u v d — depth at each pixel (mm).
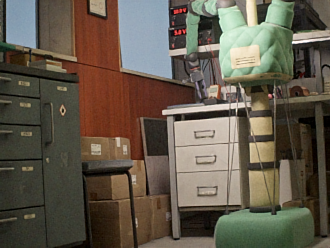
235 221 3077
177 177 3800
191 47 3920
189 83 5427
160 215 3975
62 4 3869
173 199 3819
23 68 2523
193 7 3701
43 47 3923
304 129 4254
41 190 2587
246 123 3803
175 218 3810
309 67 4291
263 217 3016
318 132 3433
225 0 3374
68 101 2822
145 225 3740
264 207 3174
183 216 3901
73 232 2783
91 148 3180
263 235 2977
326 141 5230
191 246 3481
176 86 5223
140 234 3668
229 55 3193
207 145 3719
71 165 2810
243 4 5960
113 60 4269
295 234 3000
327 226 3416
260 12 4460
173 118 3847
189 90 5476
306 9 4359
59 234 2681
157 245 3607
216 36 4084
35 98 2624
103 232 3481
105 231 3476
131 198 3297
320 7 5620
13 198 2410
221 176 3675
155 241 3798
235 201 3632
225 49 3208
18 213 2431
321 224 3409
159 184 4626
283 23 3197
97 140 3227
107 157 3285
